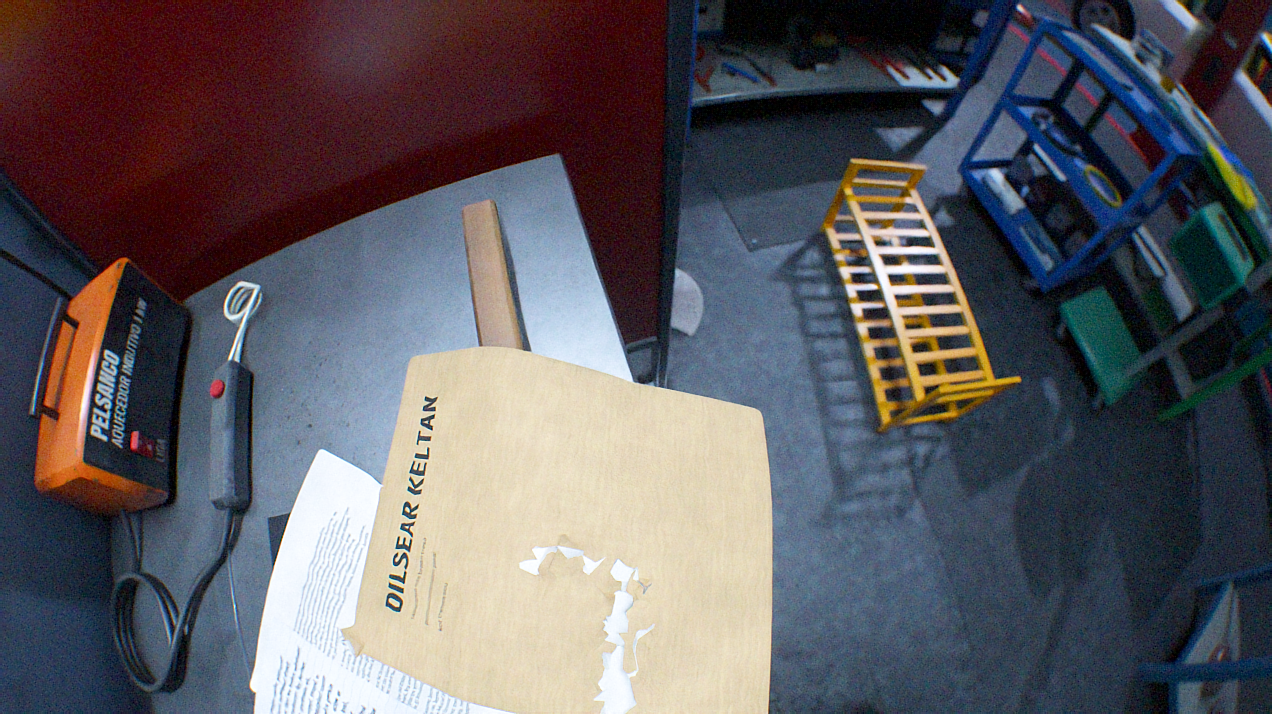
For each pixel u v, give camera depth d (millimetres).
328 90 298
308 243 381
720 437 307
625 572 239
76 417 175
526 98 389
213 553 250
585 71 382
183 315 330
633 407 298
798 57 1486
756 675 235
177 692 190
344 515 271
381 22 268
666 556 252
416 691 224
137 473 227
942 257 1125
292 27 232
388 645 226
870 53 1673
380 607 239
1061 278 1160
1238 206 566
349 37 266
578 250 365
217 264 391
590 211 562
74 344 204
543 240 370
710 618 244
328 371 322
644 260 692
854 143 1648
